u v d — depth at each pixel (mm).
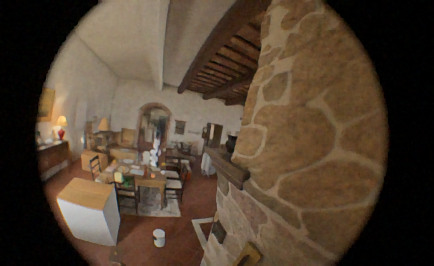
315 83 295
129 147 5863
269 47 517
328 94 262
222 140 8392
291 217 353
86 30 1112
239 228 680
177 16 1497
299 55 352
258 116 587
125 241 1111
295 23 323
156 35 1542
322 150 293
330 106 263
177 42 2412
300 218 315
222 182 991
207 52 2269
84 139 2978
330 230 190
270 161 507
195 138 7627
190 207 2536
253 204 609
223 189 957
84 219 724
